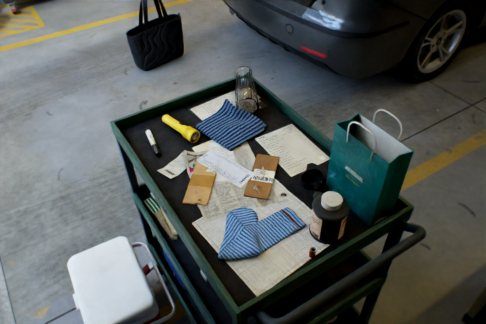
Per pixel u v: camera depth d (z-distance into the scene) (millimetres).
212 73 3299
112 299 1537
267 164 1284
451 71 3239
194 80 3231
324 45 2595
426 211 2238
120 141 1375
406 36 2658
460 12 2857
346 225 1112
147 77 3278
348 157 1071
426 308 1842
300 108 2935
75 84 3229
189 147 1356
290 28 2734
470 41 3576
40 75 3338
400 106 2925
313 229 1066
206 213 1150
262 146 1351
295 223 1114
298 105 2961
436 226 2165
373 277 1366
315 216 1030
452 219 2195
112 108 2987
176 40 3361
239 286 989
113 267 1636
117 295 1548
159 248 1863
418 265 2000
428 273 1967
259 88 1561
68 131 2807
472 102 2940
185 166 1290
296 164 1286
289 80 3199
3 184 2457
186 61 3444
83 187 2424
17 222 2246
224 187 1222
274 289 943
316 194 1163
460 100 2960
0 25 4026
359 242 1045
